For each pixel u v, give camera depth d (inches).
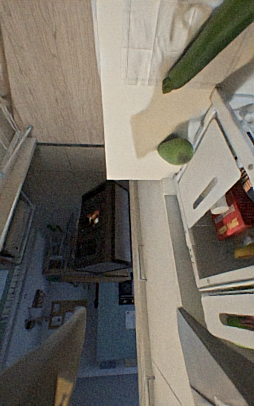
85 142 60.18
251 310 9.10
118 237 68.60
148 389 25.68
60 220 115.35
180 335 3.31
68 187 83.04
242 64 11.71
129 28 9.92
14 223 76.99
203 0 9.09
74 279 94.72
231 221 14.93
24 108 49.03
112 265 67.94
